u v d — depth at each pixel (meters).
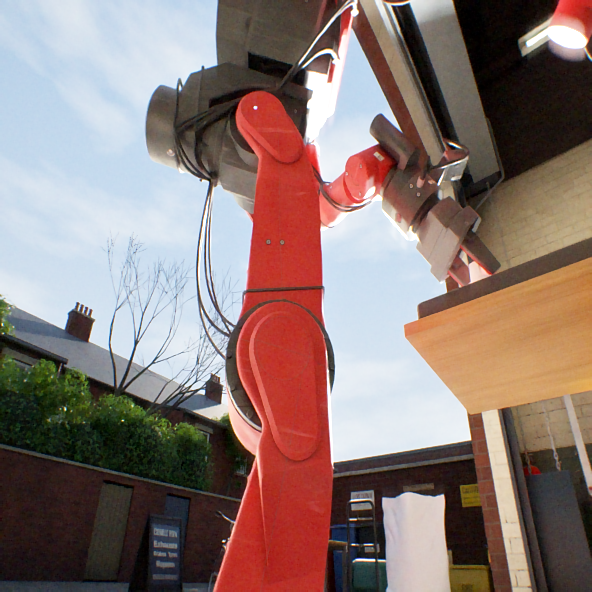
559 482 2.407
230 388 0.433
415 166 0.627
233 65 0.682
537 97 3.421
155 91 0.641
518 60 3.421
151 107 0.632
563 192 3.391
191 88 0.642
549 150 3.533
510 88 3.479
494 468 2.581
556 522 2.348
